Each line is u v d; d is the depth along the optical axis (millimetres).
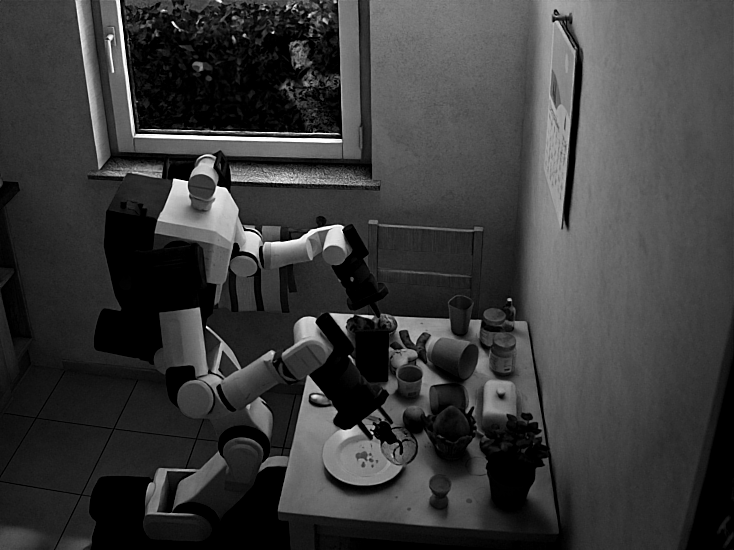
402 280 2671
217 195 1966
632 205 1169
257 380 1587
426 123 2617
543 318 2000
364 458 1815
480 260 2568
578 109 1620
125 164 2950
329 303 2921
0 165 3004
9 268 3130
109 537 2232
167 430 2927
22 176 3000
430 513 1652
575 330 1572
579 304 1544
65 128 2890
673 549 881
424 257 2782
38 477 2717
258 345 3048
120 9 2829
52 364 3299
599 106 1418
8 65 2851
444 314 2844
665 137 1009
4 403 3053
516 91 2522
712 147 833
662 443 956
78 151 2912
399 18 2520
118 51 2856
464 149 2621
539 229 2135
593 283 1423
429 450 1829
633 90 1178
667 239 986
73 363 3253
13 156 2978
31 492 2650
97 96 2907
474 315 2631
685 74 930
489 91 2540
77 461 2788
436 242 2598
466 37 2498
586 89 1539
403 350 2124
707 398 810
